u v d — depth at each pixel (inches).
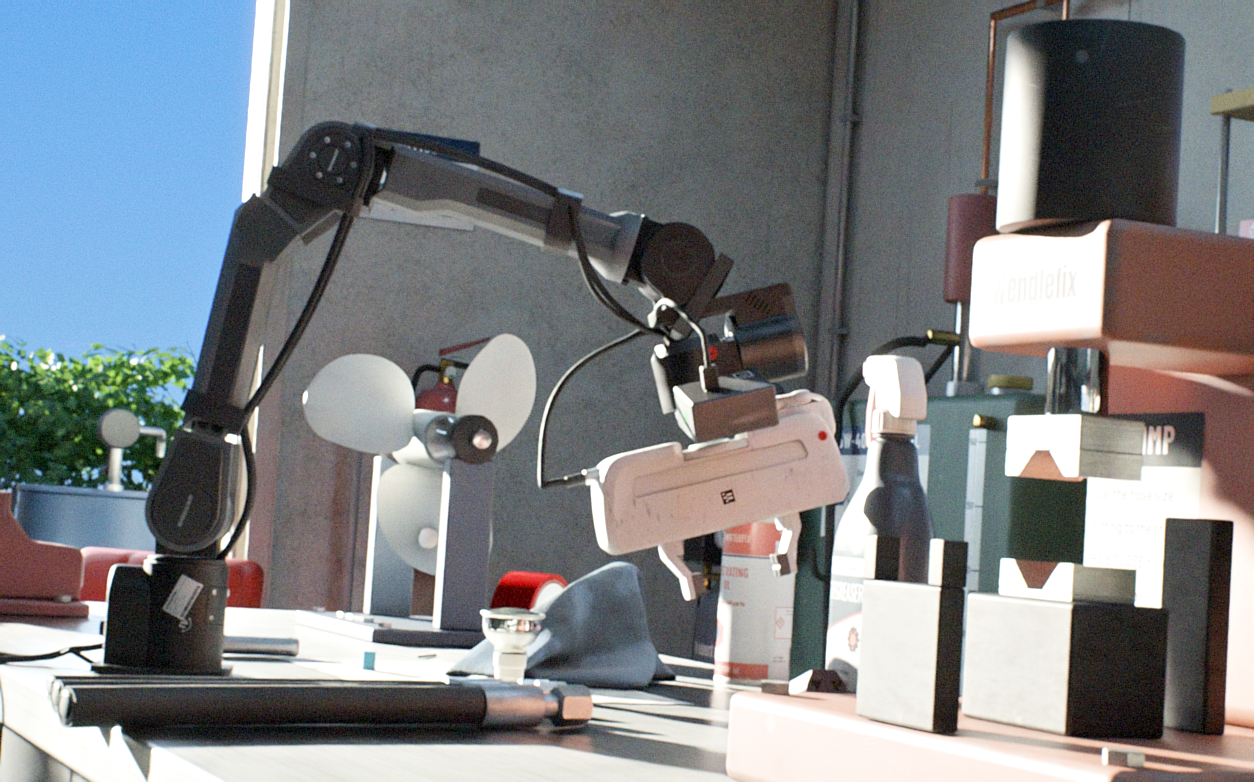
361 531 185.27
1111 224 41.19
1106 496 50.37
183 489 63.89
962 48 187.06
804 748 44.19
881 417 67.79
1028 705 42.08
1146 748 39.77
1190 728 43.93
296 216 64.65
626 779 46.32
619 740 54.33
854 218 200.86
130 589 64.38
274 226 64.89
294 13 180.51
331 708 52.76
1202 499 47.41
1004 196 43.40
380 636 85.32
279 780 42.41
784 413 67.39
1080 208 42.00
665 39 199.27
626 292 196.77
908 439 67.88
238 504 180.73
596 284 66.38
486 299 190.86
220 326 64.98
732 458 66.50
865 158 200.02
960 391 158.04
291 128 180.10
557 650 69.83
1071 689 41.02
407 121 188.20
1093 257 41.45
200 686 51.10
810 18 205.99
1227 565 43.96
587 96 195.69
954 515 140.55
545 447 66.26
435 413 91.01
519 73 192.88
